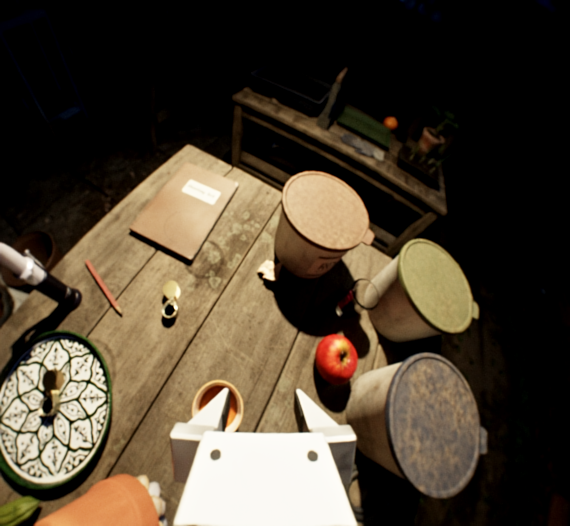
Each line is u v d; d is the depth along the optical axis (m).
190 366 0.310
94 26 2.052
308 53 2.116
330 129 0.997
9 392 0.236
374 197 1.400
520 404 1.099
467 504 0.816
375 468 0.275
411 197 0.928
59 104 1.472
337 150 0.953
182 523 0.059
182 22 2.578
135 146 1.633
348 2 3.518
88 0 1.695
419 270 0.307
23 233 1.145
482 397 1.104
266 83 0.989
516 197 2.284
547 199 1.529
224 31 1.222
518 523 0.740
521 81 4.152
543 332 1.415
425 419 0.209
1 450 0.201
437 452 0.193
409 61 2.524
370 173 0.962
